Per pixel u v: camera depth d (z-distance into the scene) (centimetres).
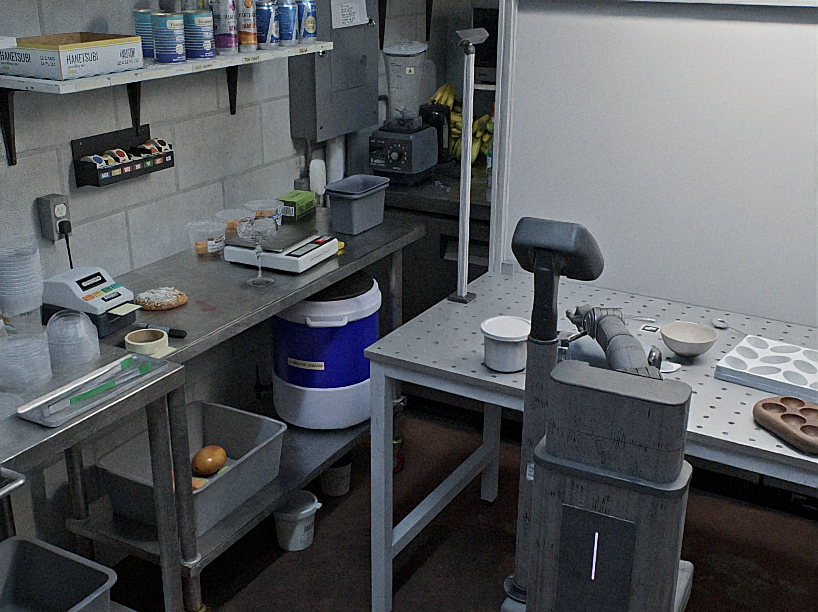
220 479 246.6
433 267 344.2
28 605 227.2
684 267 259.3
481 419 367.2
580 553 154.8
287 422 303.6
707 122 244.7
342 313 283.0
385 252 285.7
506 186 277.0
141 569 279.8
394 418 320.4
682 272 260.0
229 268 262.9
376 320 295.8
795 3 222.8
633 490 146.9
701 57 240.7
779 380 209.6
